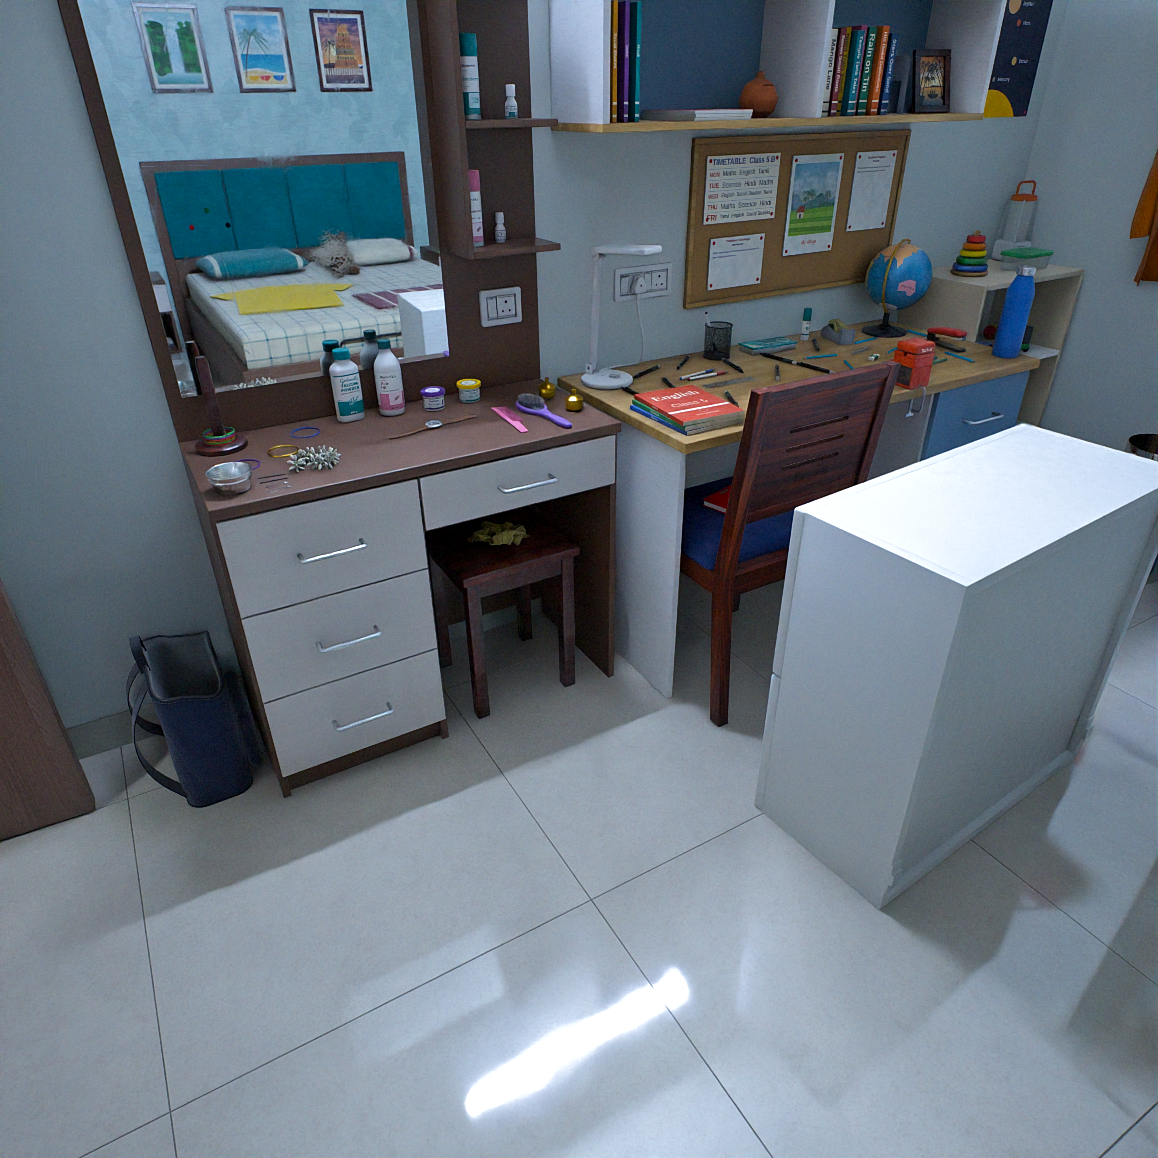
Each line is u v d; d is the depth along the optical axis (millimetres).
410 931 1607
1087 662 1805
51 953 1574
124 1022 1454
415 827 1837
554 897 1672
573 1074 1368
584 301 2207
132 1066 1388
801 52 2030
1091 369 2845
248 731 1910
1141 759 1998
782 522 2067
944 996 1479
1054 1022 1435
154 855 1777
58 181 1537
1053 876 1703
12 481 1713
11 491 1720
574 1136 1286
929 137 2569
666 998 1481
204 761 1834
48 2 1425
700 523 2052
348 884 1705
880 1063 1378
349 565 1719
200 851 1785
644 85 2023
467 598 1964
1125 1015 1444
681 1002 1475
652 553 2085
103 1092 1352
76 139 1524
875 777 1534
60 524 1795
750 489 1785
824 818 1691
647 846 1783
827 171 2408
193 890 1697
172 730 1769
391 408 1949
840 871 1699
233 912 1650
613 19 1718
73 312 1639
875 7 2258
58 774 1803
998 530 1411
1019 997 1475
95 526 1833
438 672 1965
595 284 2095
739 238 2354
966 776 1658
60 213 1560
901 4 2296
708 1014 1455
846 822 1639
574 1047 1407
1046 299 2871
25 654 1657
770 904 1651
